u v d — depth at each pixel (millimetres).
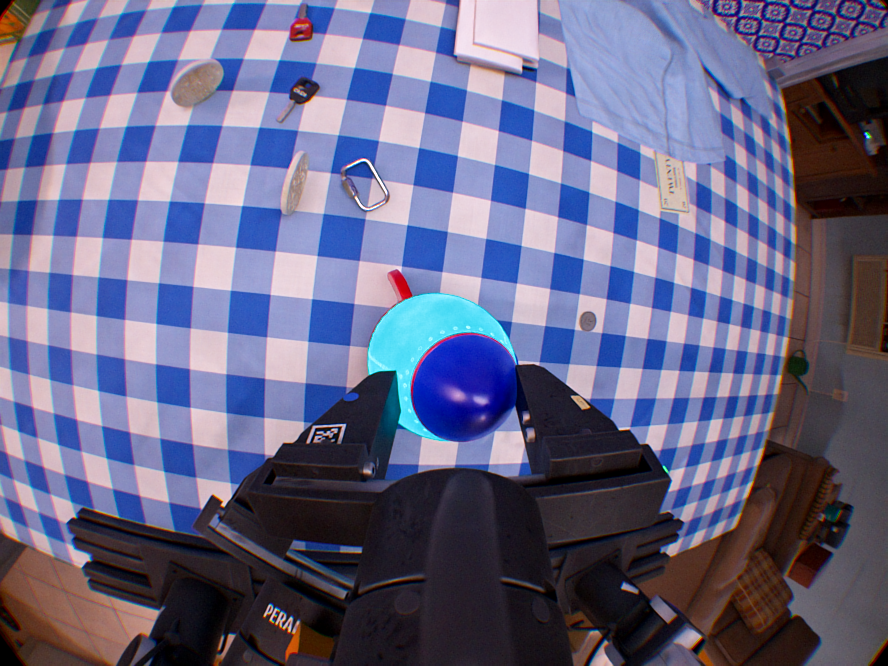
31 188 213
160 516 293
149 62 239
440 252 345
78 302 251
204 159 276
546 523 109
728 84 418
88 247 249
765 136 479
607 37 366
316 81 294
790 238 521
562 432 135
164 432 290
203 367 298
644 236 408
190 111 264
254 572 288
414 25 309
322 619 126
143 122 250
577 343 396
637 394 430
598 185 383
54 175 223
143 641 154
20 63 169
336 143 308
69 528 224
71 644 757
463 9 299
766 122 480
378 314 337
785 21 344
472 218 350
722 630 849
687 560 976
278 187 299
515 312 372
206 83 246
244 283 301
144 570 254
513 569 70
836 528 984
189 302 288
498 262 361
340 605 146
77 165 232
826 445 1516
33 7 413
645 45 361
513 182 356
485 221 353
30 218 218
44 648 647
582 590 371
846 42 286
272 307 311
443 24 317
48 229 229
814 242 1718
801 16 308
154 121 254
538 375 180
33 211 219
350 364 335
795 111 836
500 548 75
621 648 283
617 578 356
